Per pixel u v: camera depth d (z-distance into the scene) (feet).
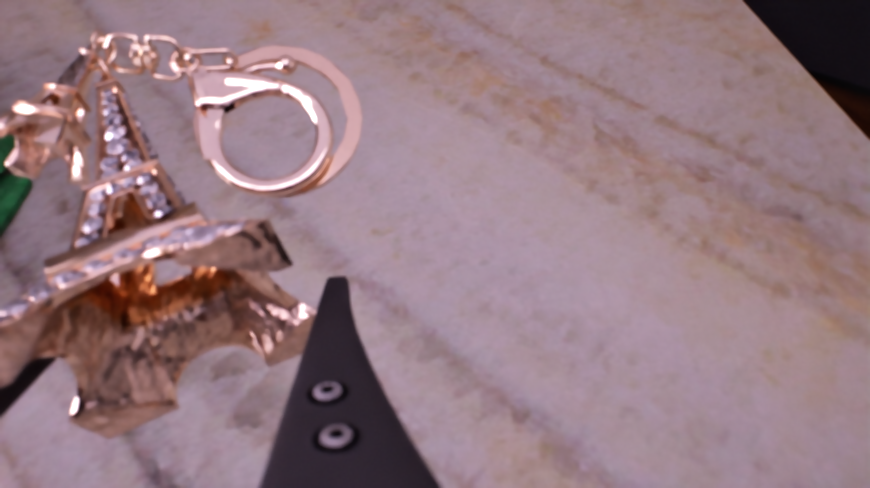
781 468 0.755
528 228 1.001
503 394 0.816
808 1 3.717
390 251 0.970
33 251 0.969
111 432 0.321
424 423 0.791
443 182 1.067
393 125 1.163
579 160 1.103
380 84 1.244
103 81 0.365
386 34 1.359
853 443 0.775
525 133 1.150
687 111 1.191
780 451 0.769
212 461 0.759
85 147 0.363
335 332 0.263
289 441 0.191
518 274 0.942
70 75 0.364
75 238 0.284
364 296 0.916
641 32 1.366
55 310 0.241
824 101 1.212
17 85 1.240
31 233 0.992
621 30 1.371
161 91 1.228
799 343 0.866
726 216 1.018
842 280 0.936
